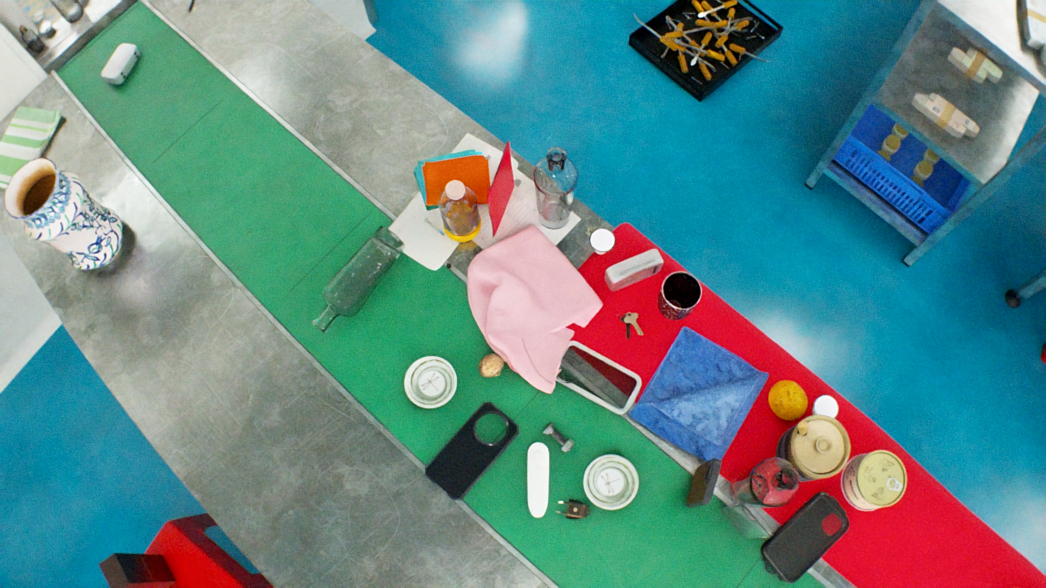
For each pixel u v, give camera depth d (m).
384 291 1.334
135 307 1.330
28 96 1.541
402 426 1.243
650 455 1.221
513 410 1.252
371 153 1.445
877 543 1.154
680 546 1.164
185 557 1.446
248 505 1.193
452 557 1.164
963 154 1.732
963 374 2.040
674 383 1.259
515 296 1.300
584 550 1.164
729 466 1.212
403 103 1.489
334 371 1.279
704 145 2.335
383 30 2.530
